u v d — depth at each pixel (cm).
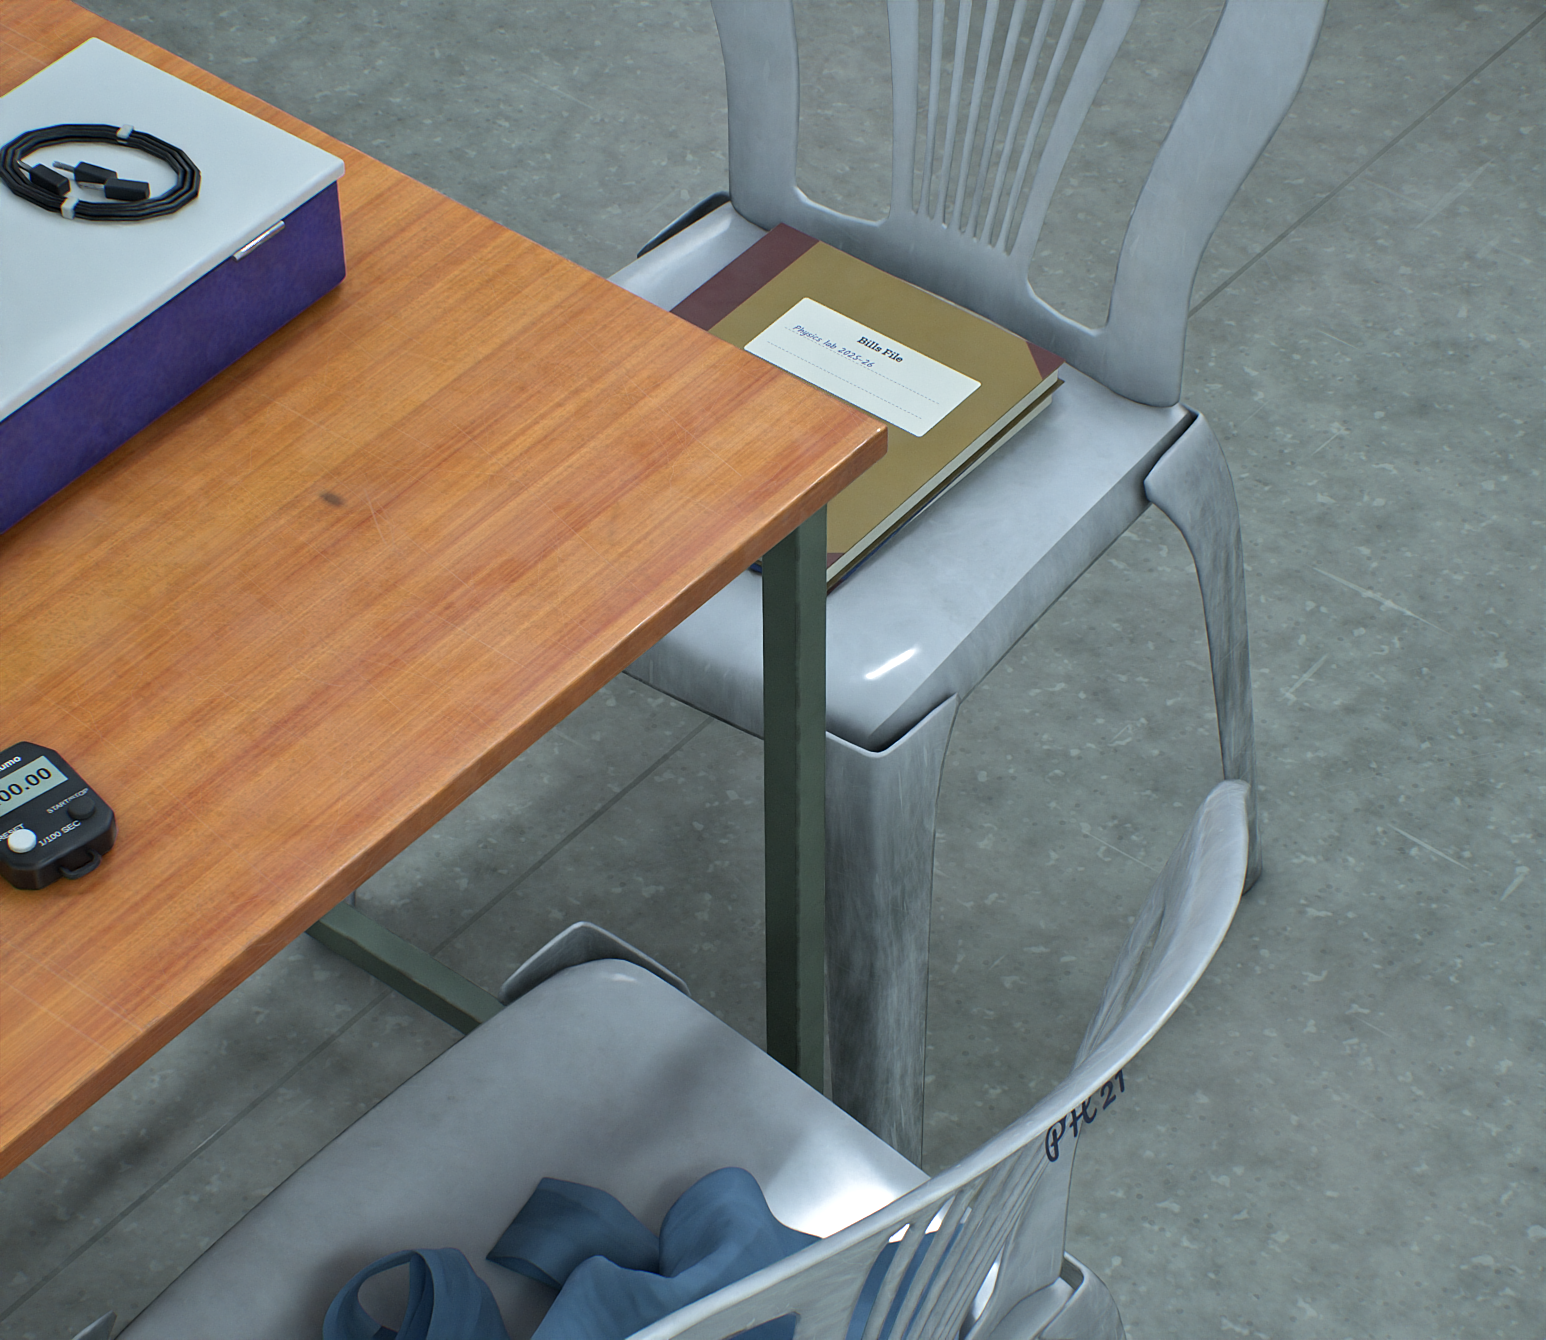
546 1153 223.0
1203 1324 268.0
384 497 211.0
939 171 353.1
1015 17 262.3
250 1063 284.0
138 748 198.5
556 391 216.7
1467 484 324.7
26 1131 182.3
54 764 195.4
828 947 256.9
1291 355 335.8
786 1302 171.9
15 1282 271.0
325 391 216.8
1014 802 300.9
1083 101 260.7
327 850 193.7
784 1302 171.8
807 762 229.7
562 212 349.5
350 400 216.3
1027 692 308.8
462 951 291.1
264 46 366.3
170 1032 187.6
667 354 218.8
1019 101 264.4
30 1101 183.2
